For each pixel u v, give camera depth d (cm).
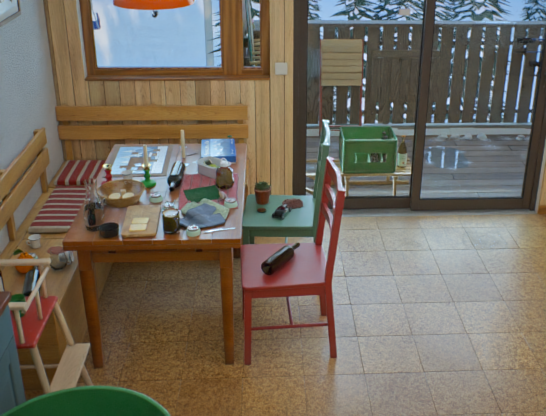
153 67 464.4
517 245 472.5
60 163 468.9
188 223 333.1
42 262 301.0
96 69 461.9
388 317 394.3
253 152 483.1
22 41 398.0
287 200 426.3
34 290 286.3
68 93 458.7
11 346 264.4
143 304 402.0
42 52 433.4
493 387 342.4
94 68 461.1
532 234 487.2
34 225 382.3
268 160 486.1
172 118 464.5
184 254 330.1
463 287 423.9
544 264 450.3
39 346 326.1
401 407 328.6
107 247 318.8
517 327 387.7
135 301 404.6
